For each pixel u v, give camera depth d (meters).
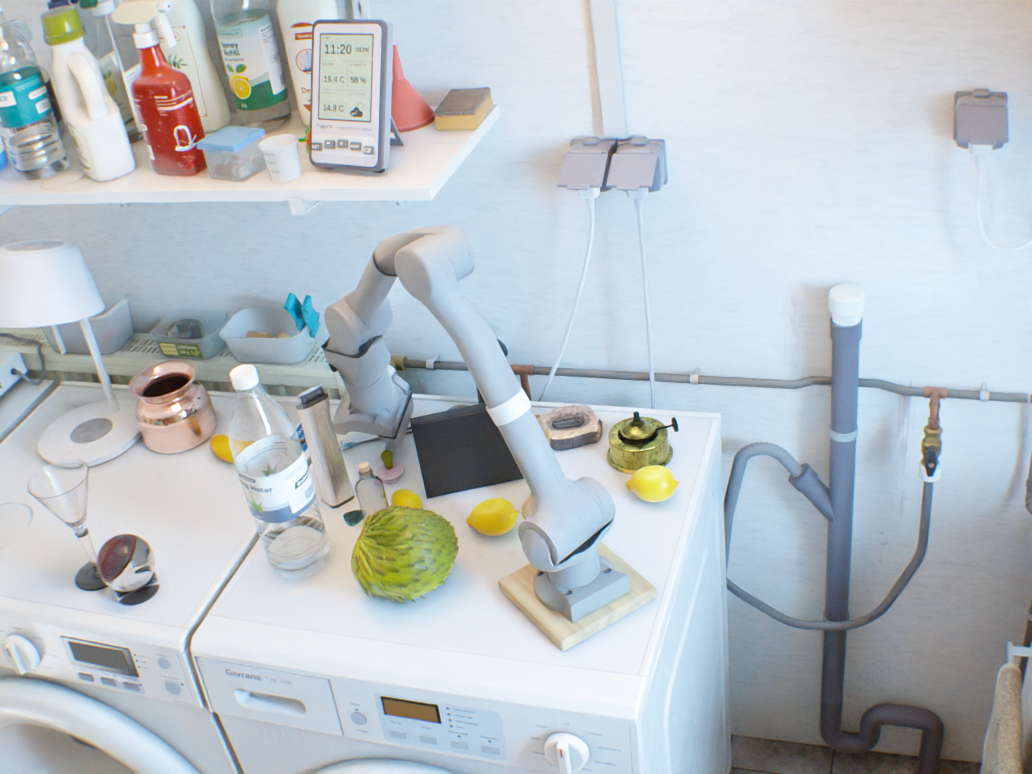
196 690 1.543
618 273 1.782
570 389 1.933
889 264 1.641
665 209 1.697
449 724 1.417
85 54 1.577
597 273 1.792
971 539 1.869
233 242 1.963
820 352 1.756
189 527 1.703
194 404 1.855
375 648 1.450
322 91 1.493
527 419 1.372
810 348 1.757
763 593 2.066
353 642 1.463
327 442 1.646
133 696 1.614
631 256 1.758
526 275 1.832
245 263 1.981
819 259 1.670
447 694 1.391
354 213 1.859
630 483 1.617
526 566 1.514
